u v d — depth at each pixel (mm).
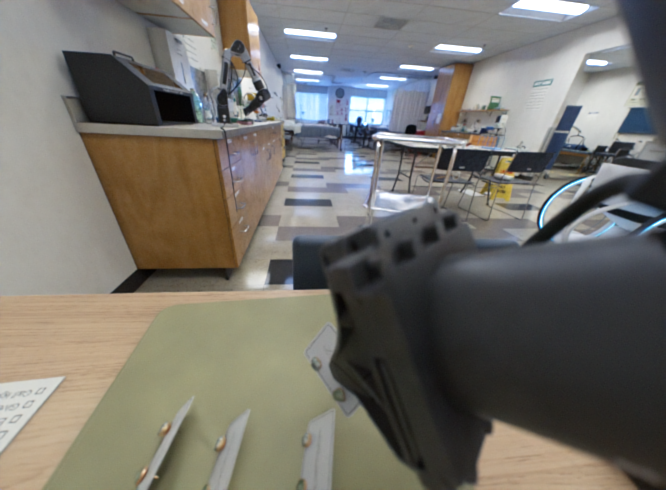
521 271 62
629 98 6169
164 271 1544
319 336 179
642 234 54
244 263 1678
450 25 4337
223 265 1438
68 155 987
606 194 88
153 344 249
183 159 1125
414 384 68
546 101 4672
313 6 3928
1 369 222
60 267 956
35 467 164
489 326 60
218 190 1212
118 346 250
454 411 75
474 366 62
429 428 69
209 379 220
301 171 4660
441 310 71
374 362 89
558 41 4453
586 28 4010
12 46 798
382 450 179
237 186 1433
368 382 115
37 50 872
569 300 51
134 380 215
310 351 180
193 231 1310
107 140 1056
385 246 77
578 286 51
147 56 1479
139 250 1335
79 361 233
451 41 5148
